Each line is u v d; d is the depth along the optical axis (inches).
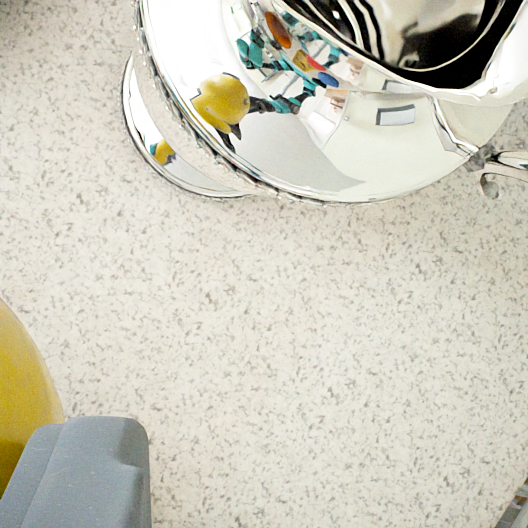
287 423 18.47
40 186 17.53
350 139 11.10
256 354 18.36
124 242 17.85
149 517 4.64
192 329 18.10
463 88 9.41
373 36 15.65
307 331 18.60
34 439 4.15
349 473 18.73
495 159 11.75
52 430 4.25
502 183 19.59
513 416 19.53
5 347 4.76
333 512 18.63
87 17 17.79
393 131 11.17
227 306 18.26
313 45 10.07
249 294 18.36
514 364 19.56
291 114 10.91
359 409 18.80
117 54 17.90
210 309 18.18
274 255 18.49
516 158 11.39
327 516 18.61
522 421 19.57
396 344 19.00
